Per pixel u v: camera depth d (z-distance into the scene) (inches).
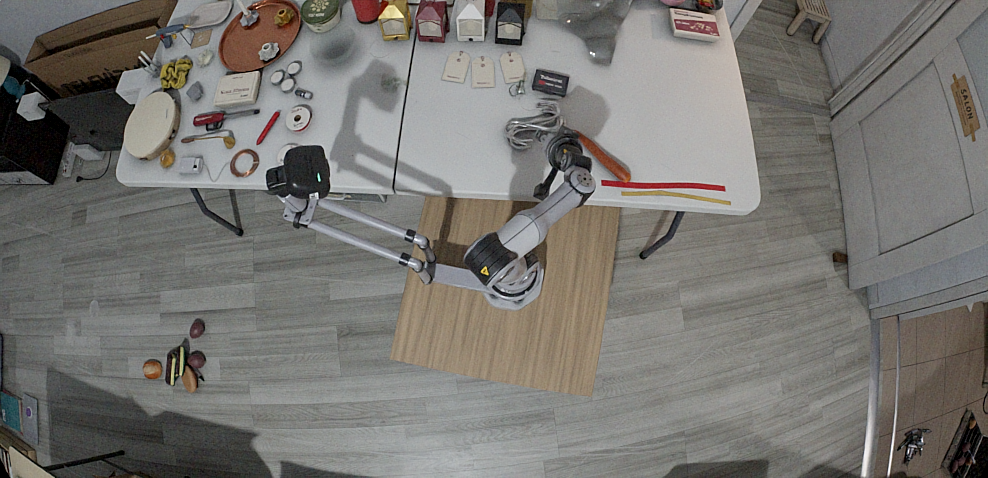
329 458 63.25
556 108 45.79
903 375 66.11
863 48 69.68
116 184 74.02
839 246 72.90
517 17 43.88
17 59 57.05
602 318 44.54
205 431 63.17
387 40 47.67
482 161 44.22
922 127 51.44
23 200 72.88
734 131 45.71
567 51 47.62
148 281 69.32
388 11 43.86
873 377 66.11
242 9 46.30
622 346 68.45
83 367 64.25
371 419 65.10
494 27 48.29
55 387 62.46
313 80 46.45
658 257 72.01
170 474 60.51
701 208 43.67
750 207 43.55
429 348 43.60
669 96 46.53
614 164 43.29
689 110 46.17
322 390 65.98
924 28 47.75
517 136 44.93
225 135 44.80
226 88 44.88
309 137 44.72
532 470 63.56
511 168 44.08
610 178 44.00
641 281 71.01
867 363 67.08
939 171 47.81
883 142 62.33
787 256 72.30
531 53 47.46
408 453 63.92
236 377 65.88
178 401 64.19
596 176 44.03
